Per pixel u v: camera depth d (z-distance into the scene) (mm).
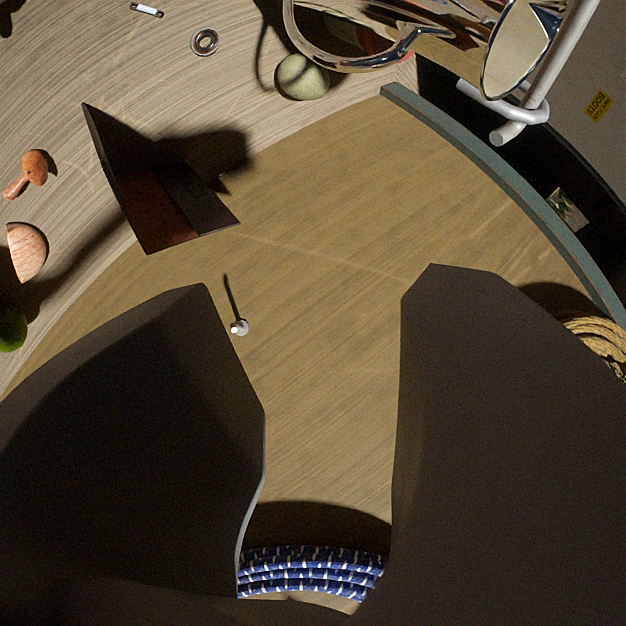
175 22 145
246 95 272
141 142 237
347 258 325
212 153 319
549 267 312
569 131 792
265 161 364
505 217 331
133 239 342
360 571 213
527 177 3014
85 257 298
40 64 95
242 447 77
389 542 252
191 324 62
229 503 71
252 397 96
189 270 331
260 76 257
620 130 544
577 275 306
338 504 266
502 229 327
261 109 304
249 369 302
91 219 265
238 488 75
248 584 214
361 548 252
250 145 349
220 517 66
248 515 80
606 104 521
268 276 324
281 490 271
